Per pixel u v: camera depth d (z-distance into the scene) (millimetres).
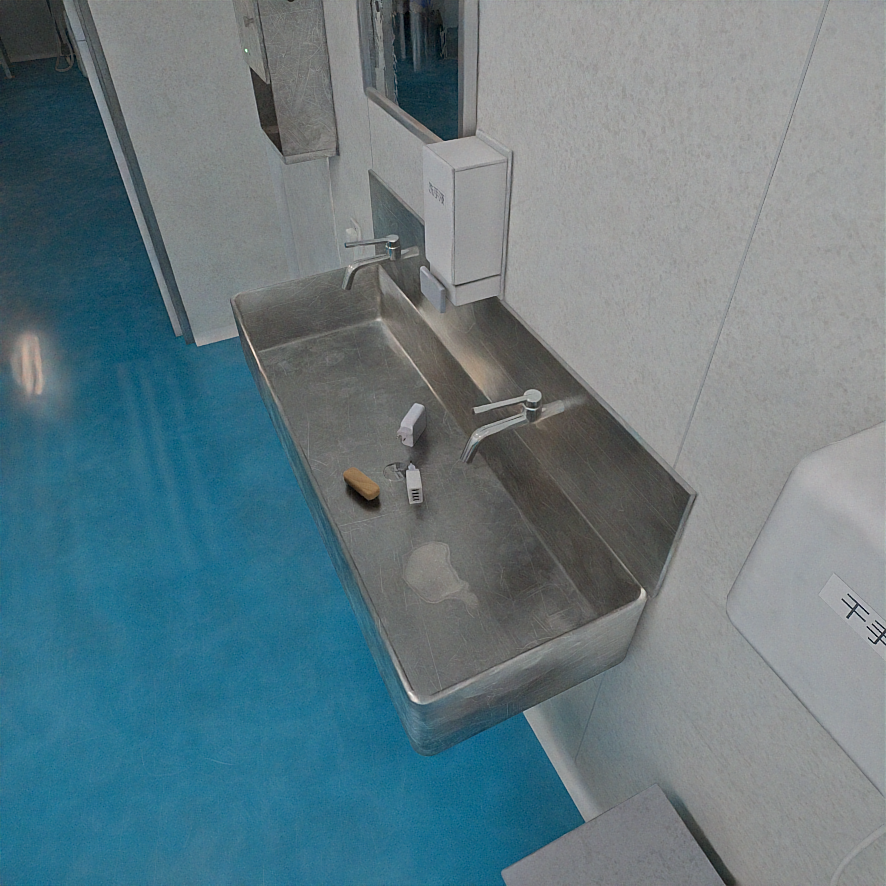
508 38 960
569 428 1125
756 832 1001
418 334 1692
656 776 1256
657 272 825
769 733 900
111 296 3324
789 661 572
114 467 2463
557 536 1297
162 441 2561
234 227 2779
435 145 1083
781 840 948
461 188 1042
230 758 1706
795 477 509
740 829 1040
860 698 510
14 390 2795
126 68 2266
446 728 1018
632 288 879
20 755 1713
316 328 1881
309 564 2141
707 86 669
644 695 1201
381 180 1615
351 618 1998
